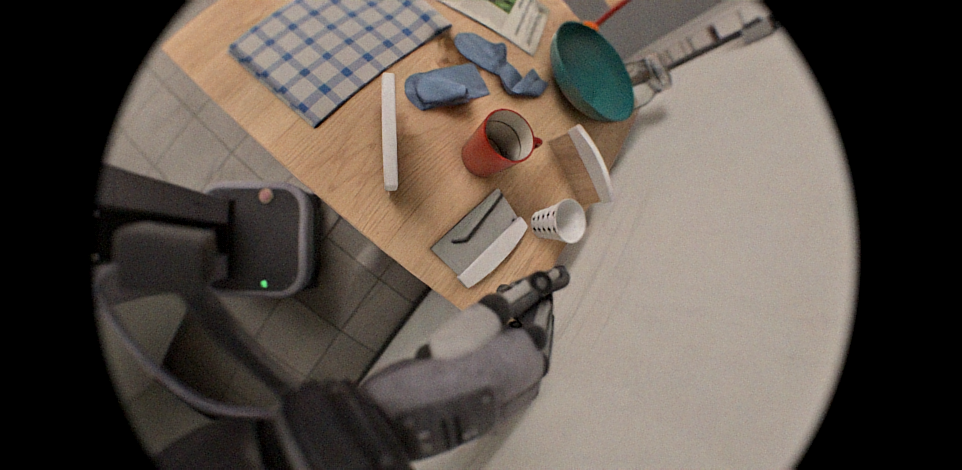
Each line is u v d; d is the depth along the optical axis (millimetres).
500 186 398
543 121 429
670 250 284
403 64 321
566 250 485
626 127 539
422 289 1095
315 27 255
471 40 359
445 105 347
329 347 939
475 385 85
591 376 265
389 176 247
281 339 853
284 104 259
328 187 297
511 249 394
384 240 332
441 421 78
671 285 254
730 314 175
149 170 561
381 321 1028
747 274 179
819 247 122
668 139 424
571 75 448
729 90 330
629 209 406
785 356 114
